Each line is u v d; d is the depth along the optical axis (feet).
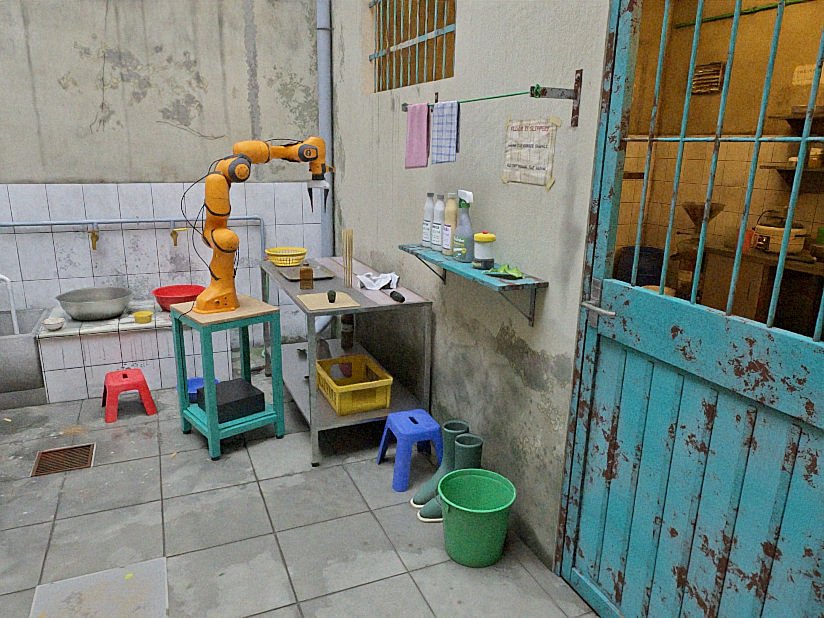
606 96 5.553
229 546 7.390
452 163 8.422
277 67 13.188
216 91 12.832
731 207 15.786
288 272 11.128
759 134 4.263
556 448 6.732
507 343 7.494
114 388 10.534
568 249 6.227
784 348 4.190
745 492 4.635
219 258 9.125
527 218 6.858
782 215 14.412
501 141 7.214
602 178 5.736
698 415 4.982
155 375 11.869
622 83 5.372
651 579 5.641
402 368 10.911
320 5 12.709
